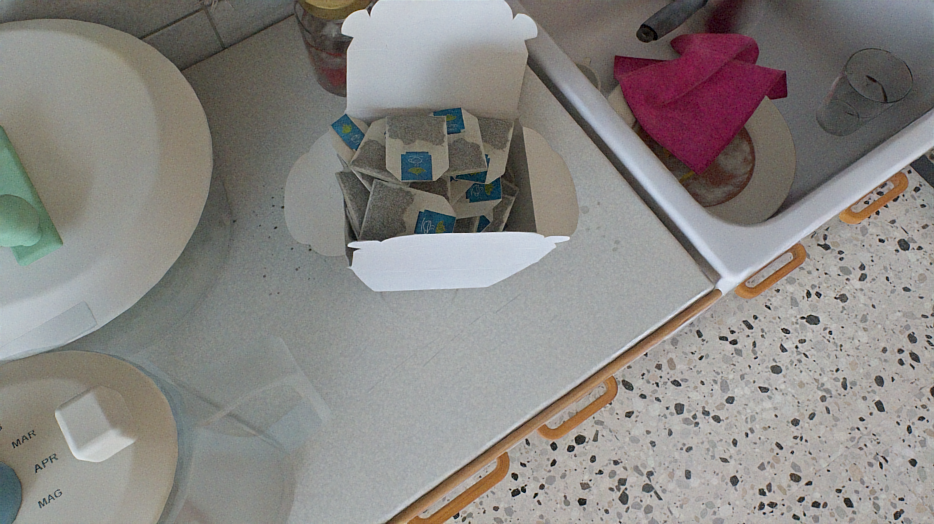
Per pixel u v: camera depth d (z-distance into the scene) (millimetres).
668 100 827
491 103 520
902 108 833
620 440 1355
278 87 642
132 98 454
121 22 573
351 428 530
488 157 498
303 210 493
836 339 1434
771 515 1309
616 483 1326
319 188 495
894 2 791
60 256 413
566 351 554
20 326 406
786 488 1326
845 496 1323
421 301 568
